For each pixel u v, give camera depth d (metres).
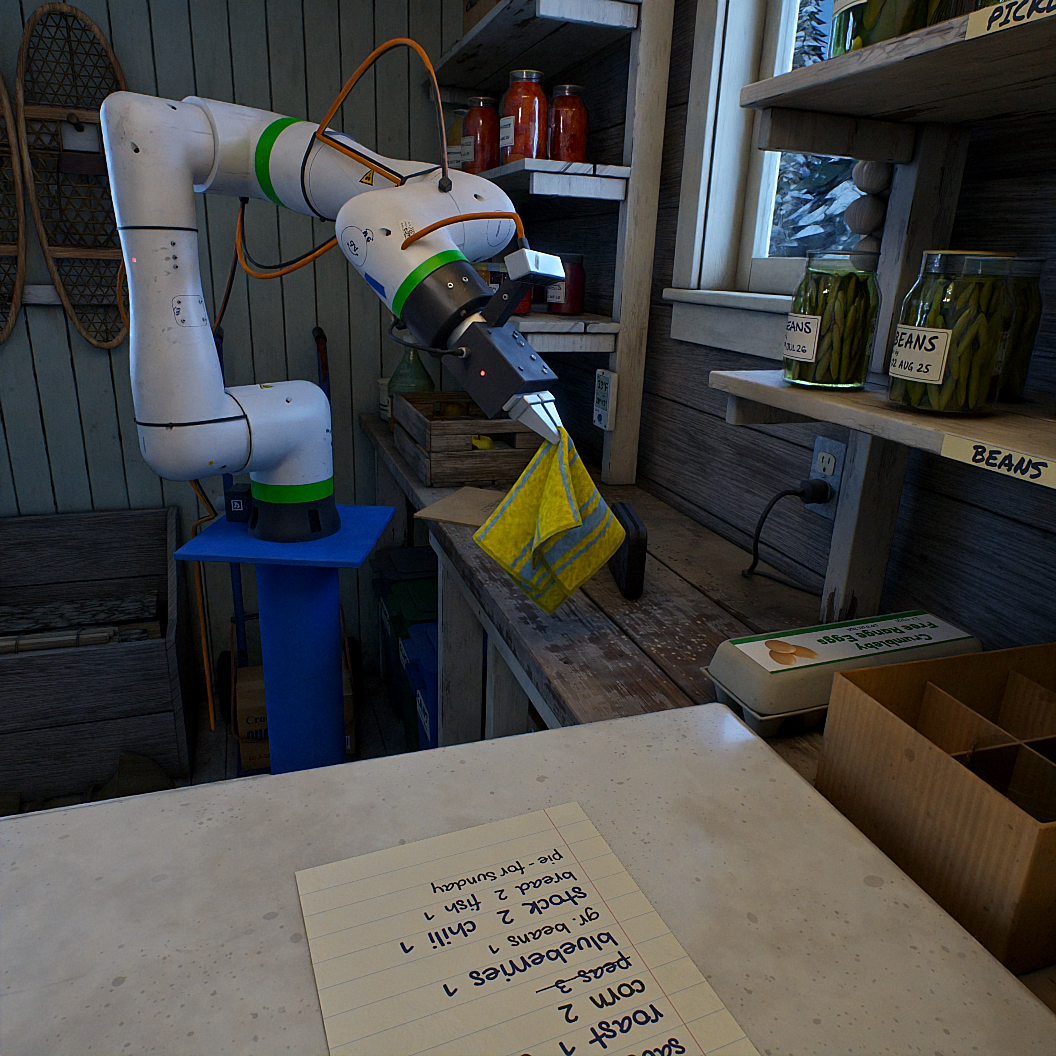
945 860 0.553
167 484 2.219
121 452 2.156
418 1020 0.408
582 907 0.484
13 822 0.537
